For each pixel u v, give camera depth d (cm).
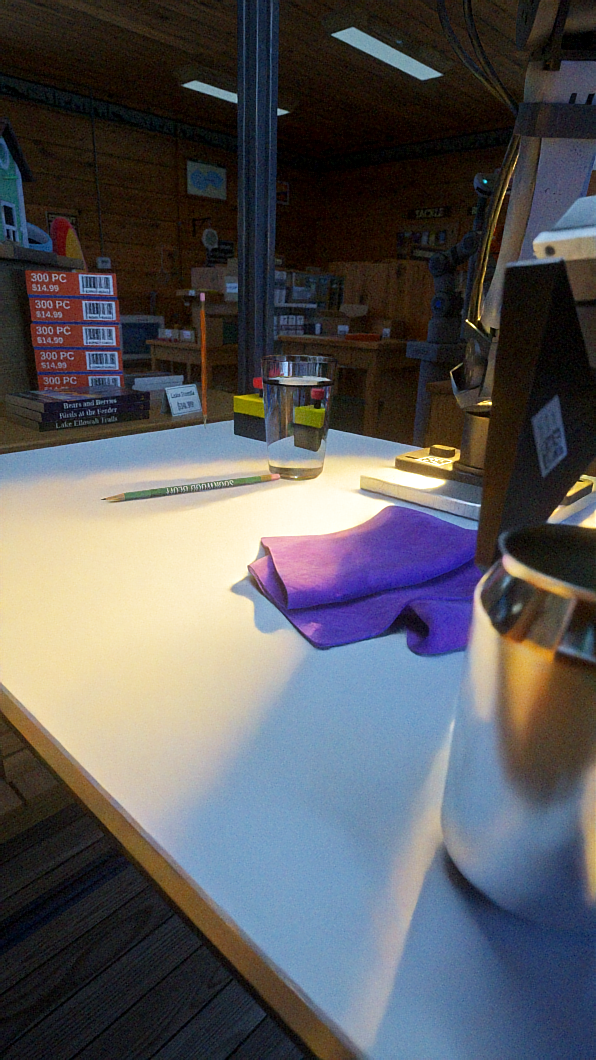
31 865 121.5
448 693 30.0
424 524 43.9
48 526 49.9
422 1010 16.4
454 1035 15.8
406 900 19.4
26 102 565.1
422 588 38.9
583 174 45.5
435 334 288.7
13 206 135.5
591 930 17.7
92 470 66.2
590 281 19.6
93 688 29.5
